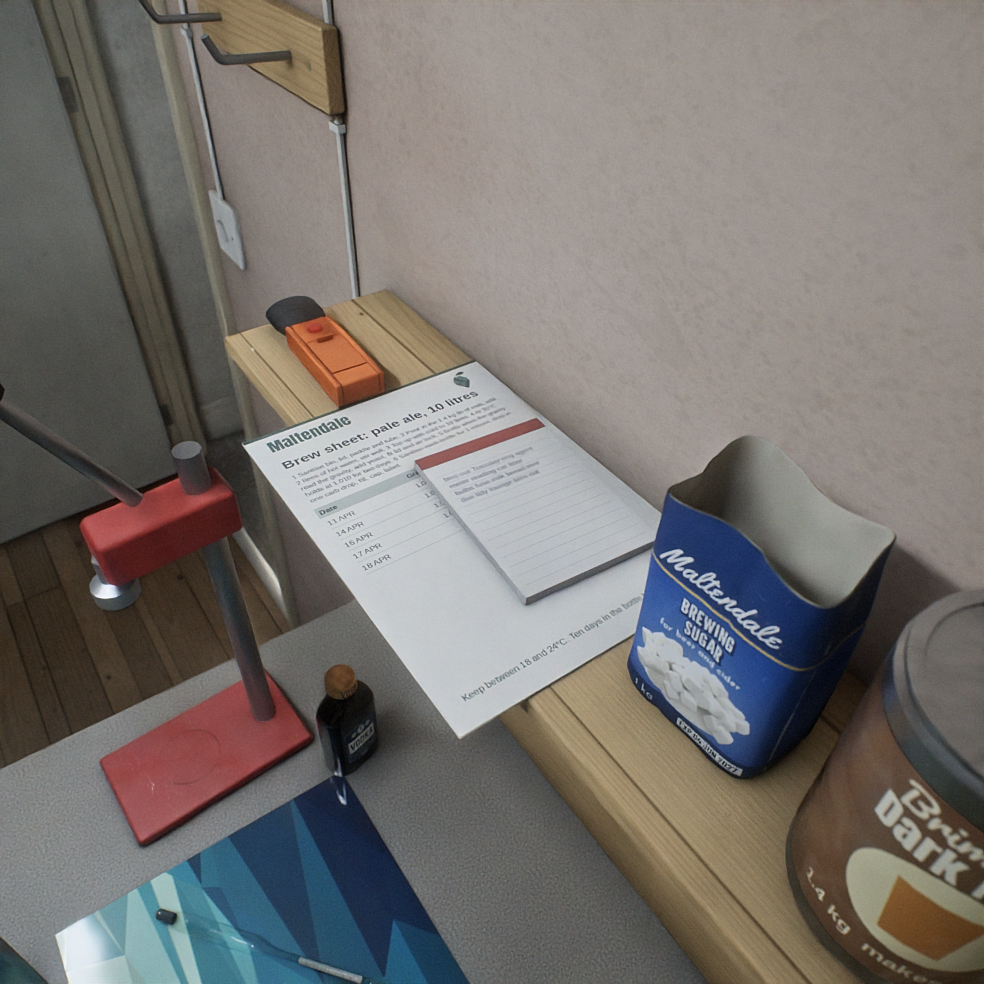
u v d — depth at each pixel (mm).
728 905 370
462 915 782
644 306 502
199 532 690
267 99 870
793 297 408
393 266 770
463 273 667
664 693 427
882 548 349
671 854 386
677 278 469
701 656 388
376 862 816
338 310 757
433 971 744
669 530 368
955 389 356
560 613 491
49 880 799
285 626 2142
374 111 689
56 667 2035
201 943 758
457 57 564
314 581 1567
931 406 368
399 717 941
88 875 804
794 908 369
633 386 540
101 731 921
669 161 442
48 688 1989
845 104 349
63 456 594
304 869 810
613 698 450
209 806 858
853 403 402
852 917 330
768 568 329
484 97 556
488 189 593
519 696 447
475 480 569
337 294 914
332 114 722
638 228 480
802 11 349
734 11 376
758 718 375
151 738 900
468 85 566
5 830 836
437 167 639
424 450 604
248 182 1020
